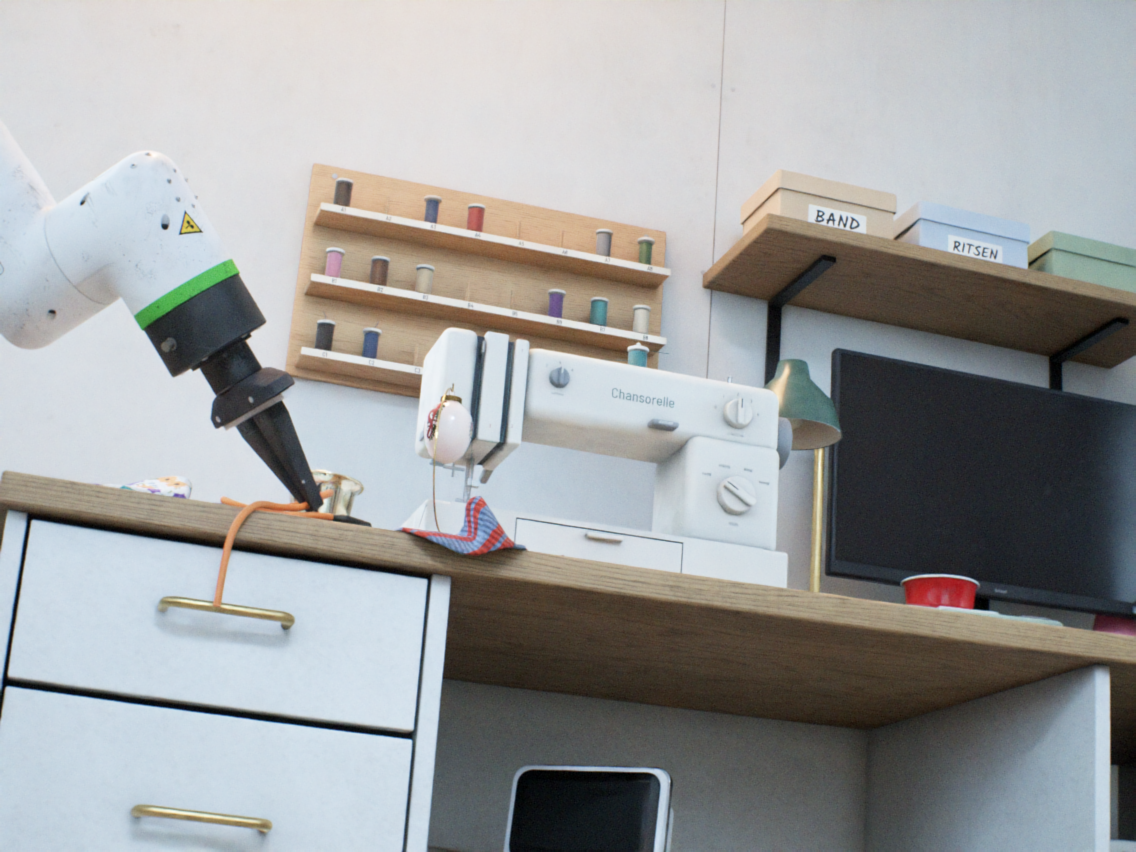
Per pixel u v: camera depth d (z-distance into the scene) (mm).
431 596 1670
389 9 2556
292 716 1601
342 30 2523
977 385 2489
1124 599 2466
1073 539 2467
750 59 2721
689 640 1882
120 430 2265
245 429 1674
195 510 1604
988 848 2007
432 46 2560
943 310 2593
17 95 2347
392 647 1642
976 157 2801
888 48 2809
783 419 2104
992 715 2052
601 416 1999
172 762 1551
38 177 1681
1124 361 2779
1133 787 2471
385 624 1646
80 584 1571
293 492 1677
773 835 2267
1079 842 1836
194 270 1608
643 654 1967
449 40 2571
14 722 1519
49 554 1569
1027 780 1955
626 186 2591
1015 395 2504
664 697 2210
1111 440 2534
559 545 1905
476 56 2577
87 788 1522
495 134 2550
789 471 2541
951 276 2478
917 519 2399
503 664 2078
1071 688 1904
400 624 1651
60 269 1622
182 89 2423
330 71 2499
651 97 2647
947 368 2672
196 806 1547
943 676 1980
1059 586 2439
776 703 2200
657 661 1999
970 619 1814
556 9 2641
